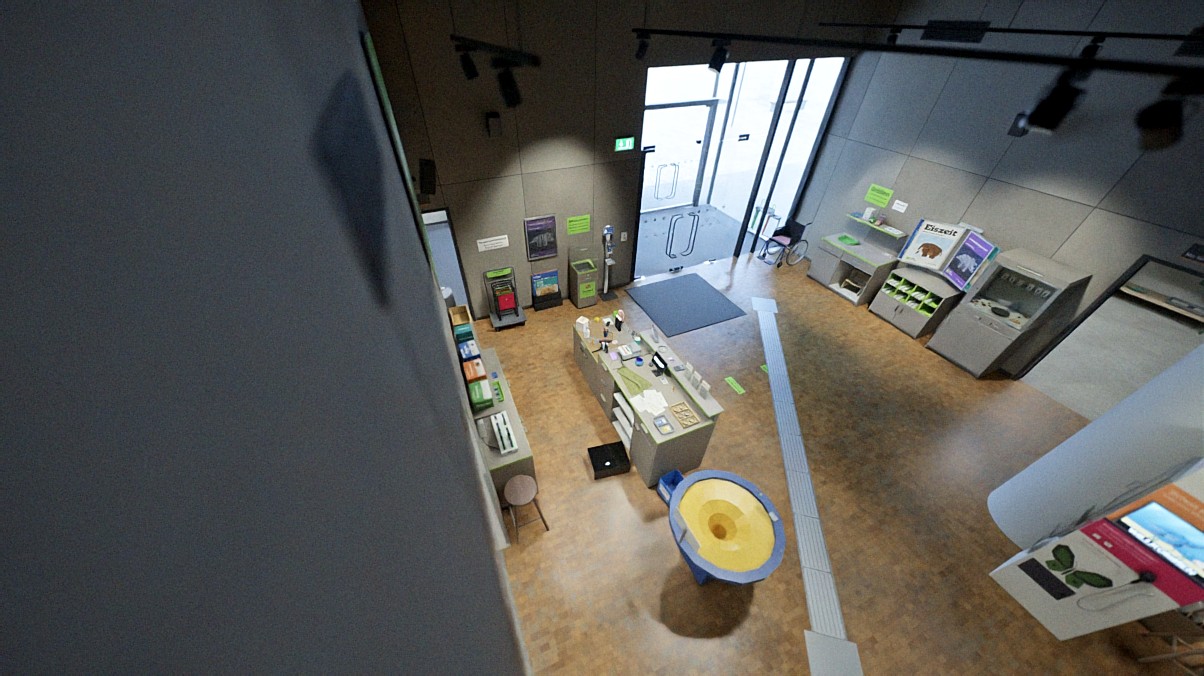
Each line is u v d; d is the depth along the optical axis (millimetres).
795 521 4230
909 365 6055
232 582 147
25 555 87
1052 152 4849
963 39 5322
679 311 7185
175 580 123
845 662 3305
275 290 252
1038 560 3396
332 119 553
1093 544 3034
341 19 1249
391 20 4171
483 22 4478
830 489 4509
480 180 5558
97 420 113
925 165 6131
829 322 6902
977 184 5605
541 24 4699
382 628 272
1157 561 2736
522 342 6566
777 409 5416
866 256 6902
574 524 4234
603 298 7527
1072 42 4474
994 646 3370
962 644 3385
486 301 6866
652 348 4789
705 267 8407
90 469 107
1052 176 4902
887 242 6958
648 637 3461
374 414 401
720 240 9379
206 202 200
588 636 3471
